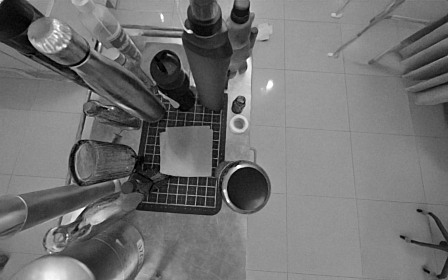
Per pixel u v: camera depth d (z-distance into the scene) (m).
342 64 1.387
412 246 1.120
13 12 0.155
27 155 1.224
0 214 0.201
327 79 1.359
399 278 1.082
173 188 0.364
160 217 0.355
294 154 1.237
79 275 0.212
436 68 0.890
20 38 0.170
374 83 1.354
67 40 0.146
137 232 0.341
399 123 1.289
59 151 1.231
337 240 1.124
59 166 1.210
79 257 0.223
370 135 1.269
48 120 1.277
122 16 1.467
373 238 1.128
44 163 1.214
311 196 1.179
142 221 0.353
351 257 1.105
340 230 1.137
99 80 0.196
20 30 0.165
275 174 1.207
